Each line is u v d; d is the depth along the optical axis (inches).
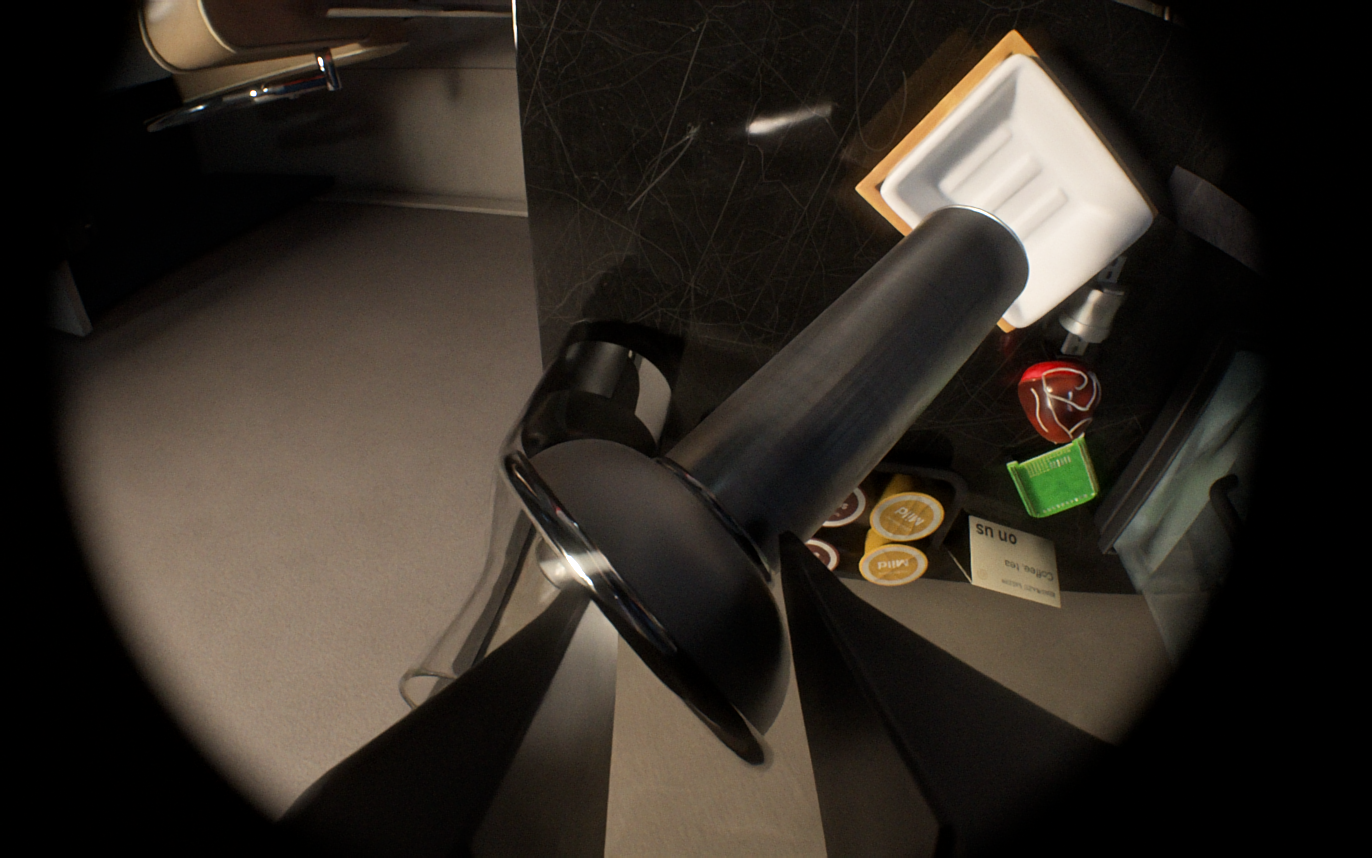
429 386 26.94
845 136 11.03
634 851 11.60
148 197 48.43
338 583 17.39
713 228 12.58
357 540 18.95
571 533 3.39
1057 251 10.24
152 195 48.87
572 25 10.75
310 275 37.15
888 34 9.87
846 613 2.90
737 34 10.36
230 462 21.65
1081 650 15.86
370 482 21.37
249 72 29.52
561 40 10.94
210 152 53.52
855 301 5.55
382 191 52.44
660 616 3.30
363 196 51.04
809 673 3.29
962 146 9.93
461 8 32.05
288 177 51.95
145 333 29.88
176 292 34.49
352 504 20.34
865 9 9.72
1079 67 9.44
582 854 2.64
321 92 48.20
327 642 15.58
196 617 15.56
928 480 15.37
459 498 20.97
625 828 12.05
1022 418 13.87
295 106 49.32
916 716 2.02
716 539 3.82
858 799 2.33
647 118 11.52
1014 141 9.68
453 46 44.33
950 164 10.12
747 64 10.63
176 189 49.29
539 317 14.75
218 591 16.52
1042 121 8.93
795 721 14.44
